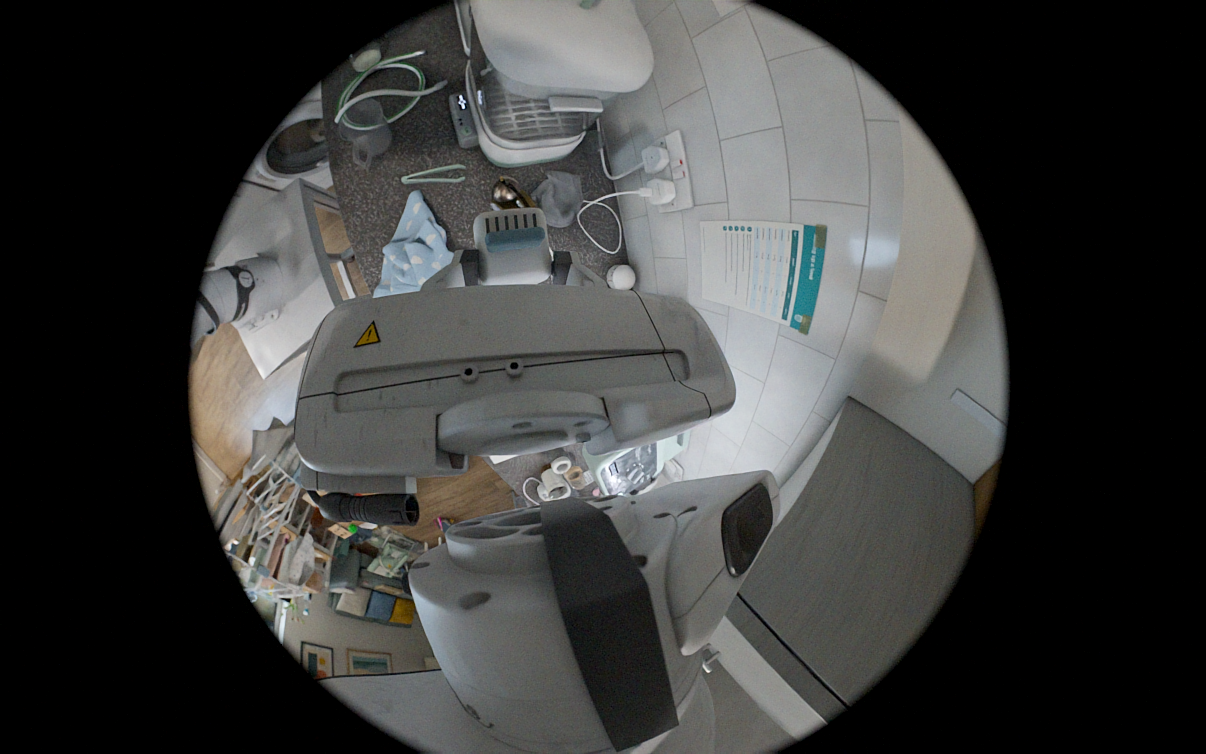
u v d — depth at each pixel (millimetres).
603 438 88
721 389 79
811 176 108
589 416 59
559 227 402
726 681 444
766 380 319
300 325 211
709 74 90
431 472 50
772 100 72
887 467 98
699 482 87
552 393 53
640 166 288
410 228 254
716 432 508
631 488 491
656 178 271
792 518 120
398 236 253
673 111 175
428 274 281
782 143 107
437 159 213
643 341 88
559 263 111
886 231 69
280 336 176
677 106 164
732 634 82
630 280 493
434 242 273
